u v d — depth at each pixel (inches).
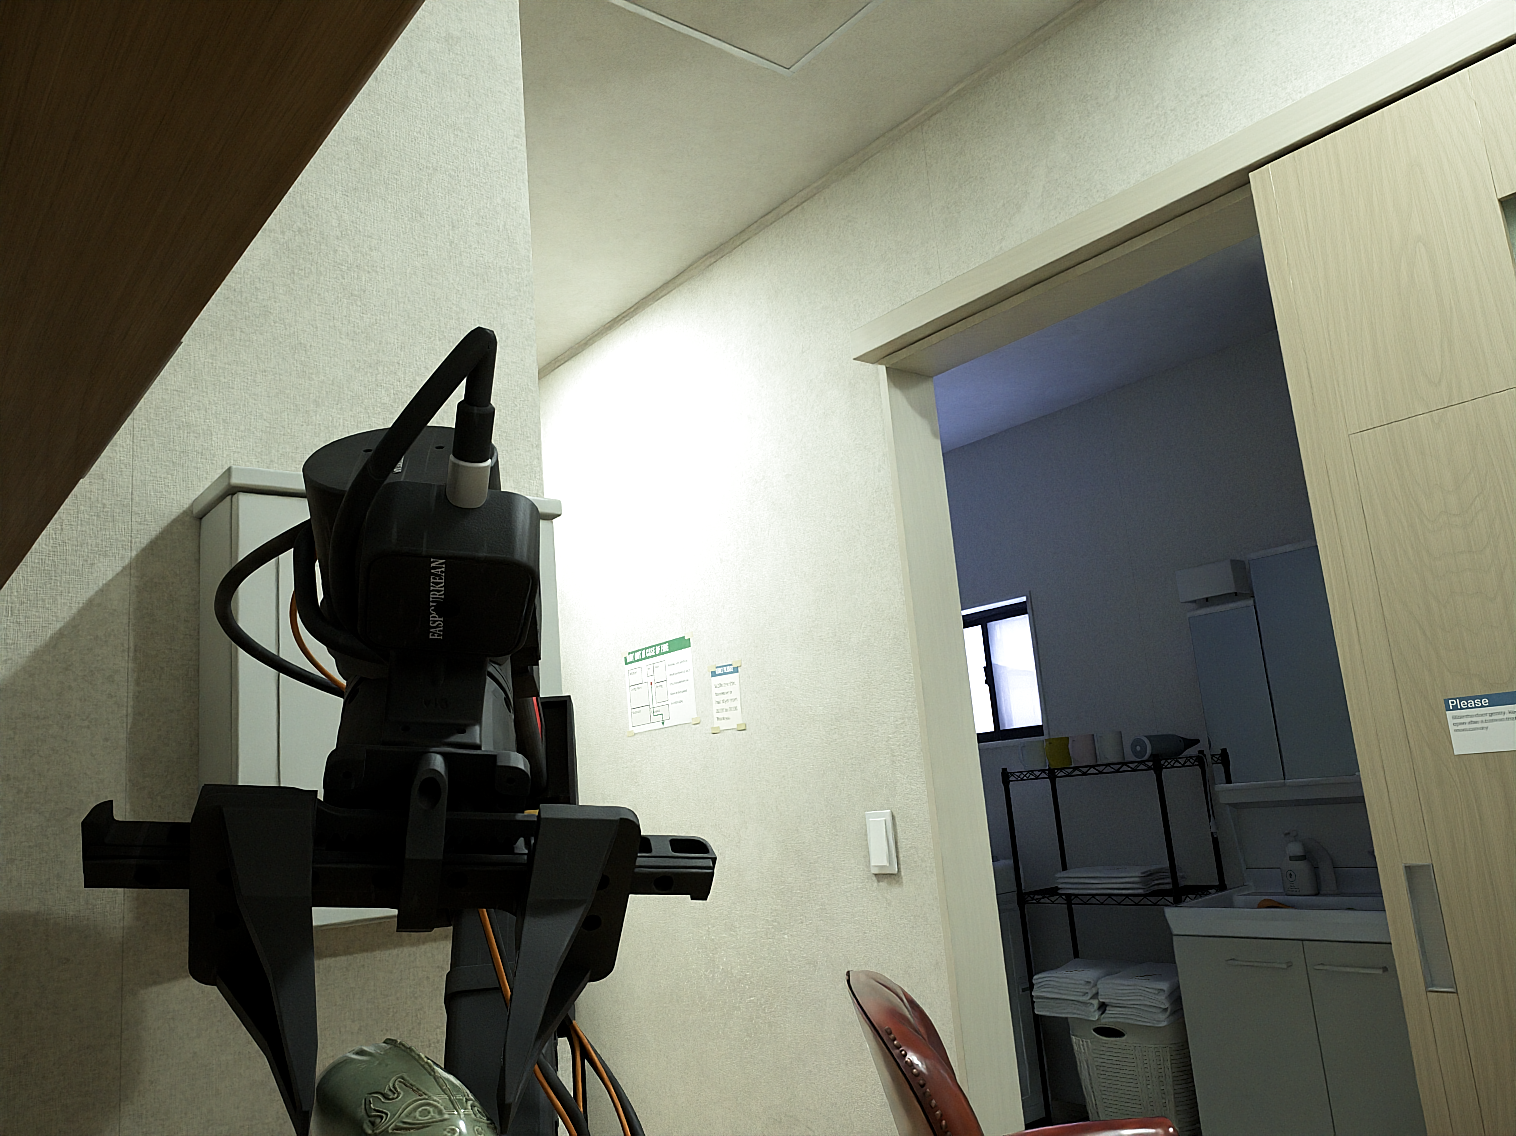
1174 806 151.89
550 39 78.80
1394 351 60.78
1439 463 58.78
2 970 31.68
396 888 12.89
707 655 108.85
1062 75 80.81
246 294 39.79
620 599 121.13
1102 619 161.99
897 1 78.03
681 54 81.58
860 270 95.61
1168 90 74.24
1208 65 72.15
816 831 95.84
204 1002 34.56
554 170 94.88
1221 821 146.77
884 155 94.19
